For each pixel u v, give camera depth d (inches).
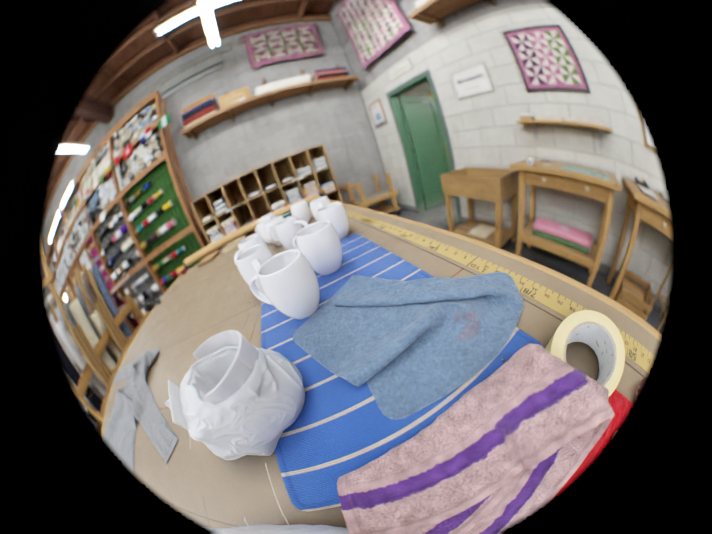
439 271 13.15
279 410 5.25
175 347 12.65
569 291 6.61
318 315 12.63
